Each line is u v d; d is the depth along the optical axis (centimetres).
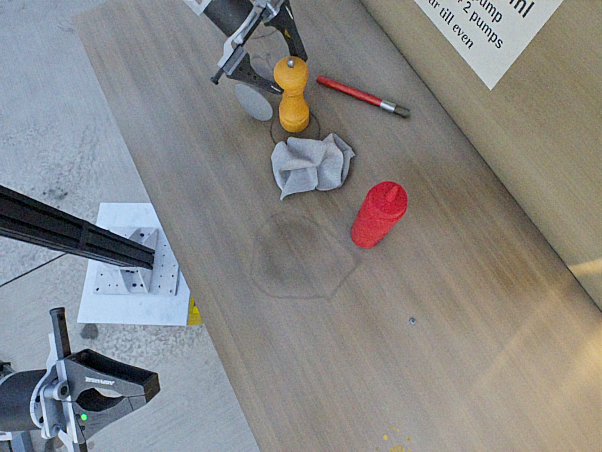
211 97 63.2
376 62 64.3
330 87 62.6
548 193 49.3
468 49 49.8
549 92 41.7
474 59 49.7
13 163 157.6
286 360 49.8
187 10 69.3
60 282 141.0
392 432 46.8
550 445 45.8
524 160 50.4
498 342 49.7
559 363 48.7
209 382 128.5
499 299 51.4
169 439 123.4
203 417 125.2
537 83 42.6
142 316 90.0
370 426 47.1
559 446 45.7
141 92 63.9
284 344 50.5
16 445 120.6
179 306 90.5
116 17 69.4
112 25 68.8
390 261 53.5
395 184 38.9
